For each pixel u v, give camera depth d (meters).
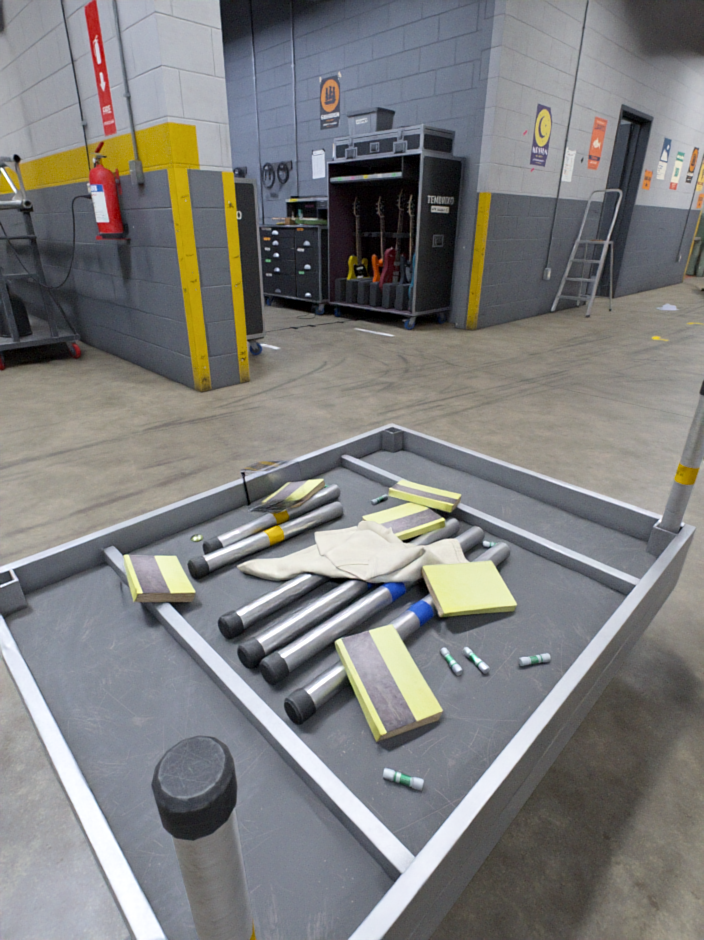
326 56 5.471
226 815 0.282
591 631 0.939
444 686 0.826
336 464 1.567
